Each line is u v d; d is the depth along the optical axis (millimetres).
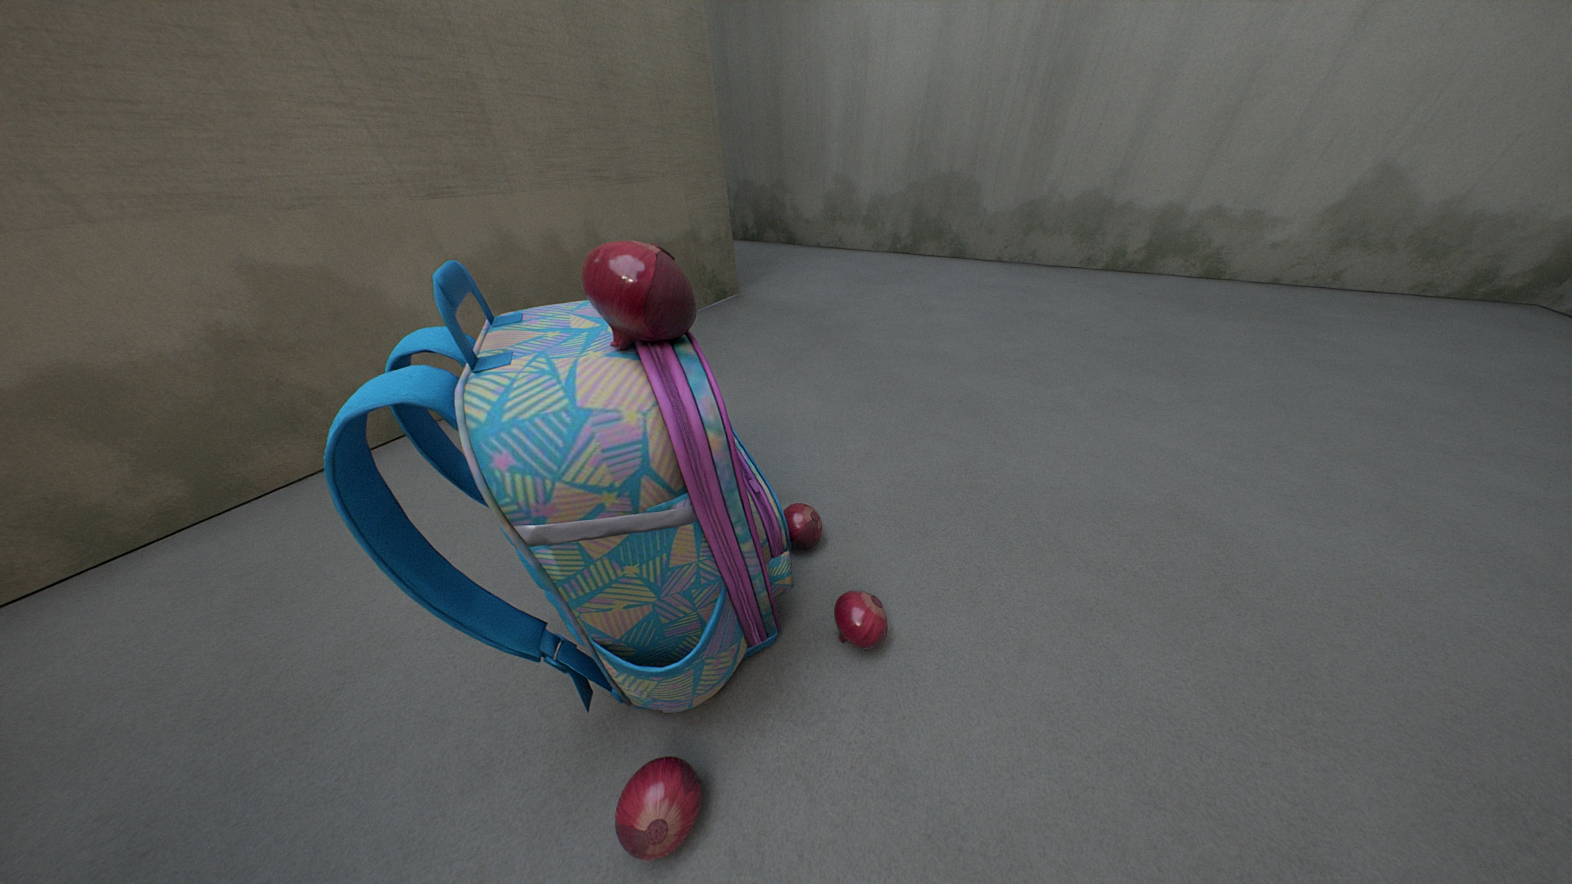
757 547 368
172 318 627
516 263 1015
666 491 281
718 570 362
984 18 1752
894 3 1866
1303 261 1687
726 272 1708
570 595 295
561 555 270
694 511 307
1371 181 1496
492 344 292
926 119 2046
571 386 248
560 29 952
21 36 486
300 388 763
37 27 492
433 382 258
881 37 1956
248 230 663
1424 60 1318
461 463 404
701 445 275
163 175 587
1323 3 1350
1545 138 1291
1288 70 1453
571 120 1029
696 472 284
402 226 818
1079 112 1768
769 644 487
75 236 547
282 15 633
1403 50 1326
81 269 556
